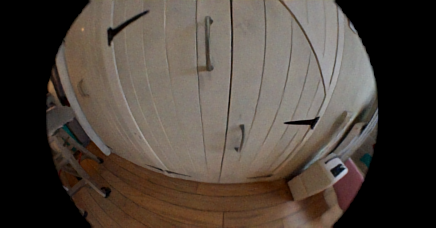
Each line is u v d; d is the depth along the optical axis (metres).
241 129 0.278
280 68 0.181
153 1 0.097
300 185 0.366
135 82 0.231
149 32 0.151
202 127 0.305
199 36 0.164
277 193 0.475
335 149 0.373
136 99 0.266
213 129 0.305
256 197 0.494
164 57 0.192
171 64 0.203
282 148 0.348
